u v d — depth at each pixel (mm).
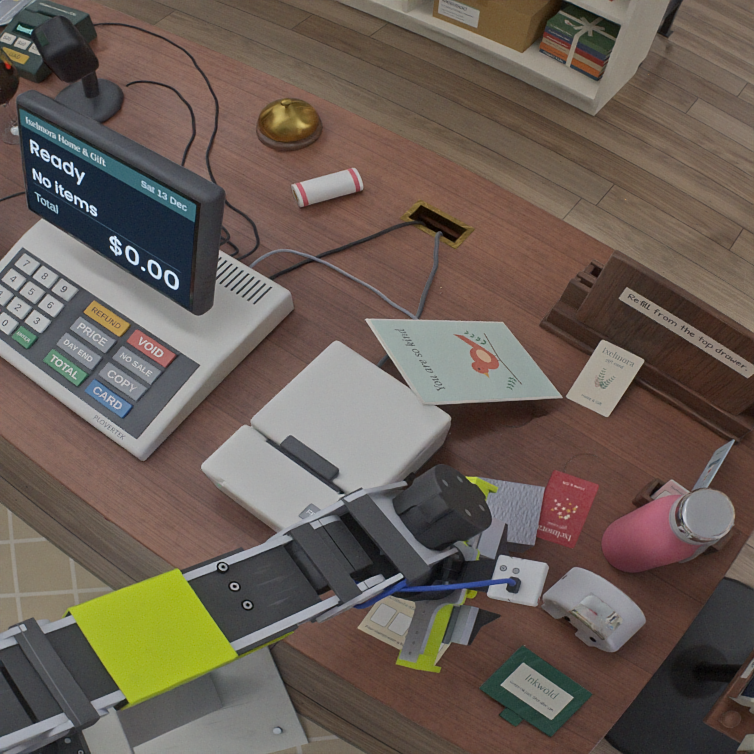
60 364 885
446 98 2244
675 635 826
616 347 895
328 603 512
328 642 821
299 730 1594
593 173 2155
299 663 1665
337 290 973
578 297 887
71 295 903
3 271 925
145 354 880
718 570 854
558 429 914
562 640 825
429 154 1054
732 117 2269
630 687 804
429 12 2249
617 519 858
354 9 2391
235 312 899
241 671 1640
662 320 799
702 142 2220
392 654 817
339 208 1018
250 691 1624
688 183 2157
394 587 528
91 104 1058
